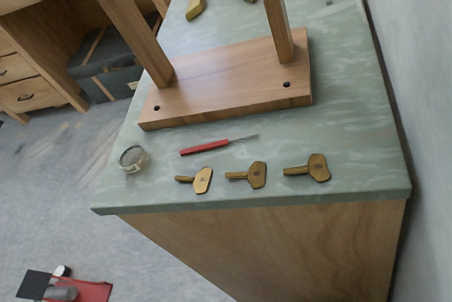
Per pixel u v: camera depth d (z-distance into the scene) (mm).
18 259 1528
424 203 310
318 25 503
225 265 623
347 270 566
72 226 1535
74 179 1739
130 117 529
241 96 435
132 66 1821
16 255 1548
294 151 376
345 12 499
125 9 419
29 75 1881
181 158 432
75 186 1702
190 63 527
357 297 718
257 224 441
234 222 444
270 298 826
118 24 423
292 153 375
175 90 496
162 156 447
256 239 489
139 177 438
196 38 608
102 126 1948
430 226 298
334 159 351
